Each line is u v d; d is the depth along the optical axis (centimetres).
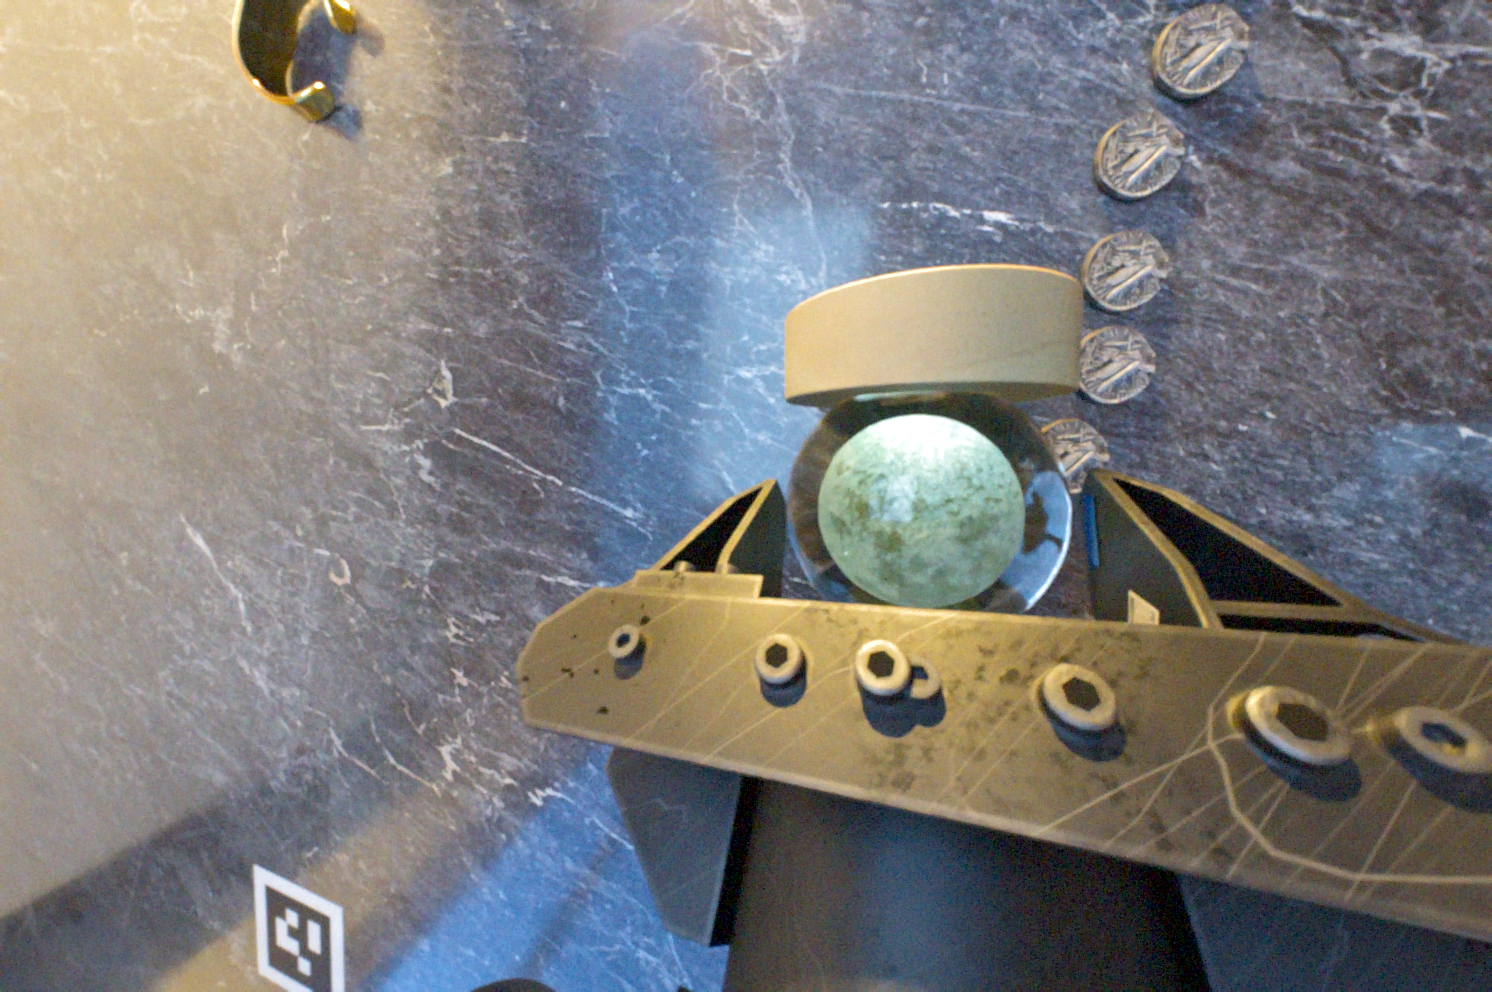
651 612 6.5
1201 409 14.8
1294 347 14.0
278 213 26.0
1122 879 5.1
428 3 22.0
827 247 17.7
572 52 20.1
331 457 26.3
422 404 24.1
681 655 5.9
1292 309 14.0
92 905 38.6
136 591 33.1
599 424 21.1
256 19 23.0
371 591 26.2
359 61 23.5
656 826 7.4
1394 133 13.1
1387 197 13.2
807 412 18.4
